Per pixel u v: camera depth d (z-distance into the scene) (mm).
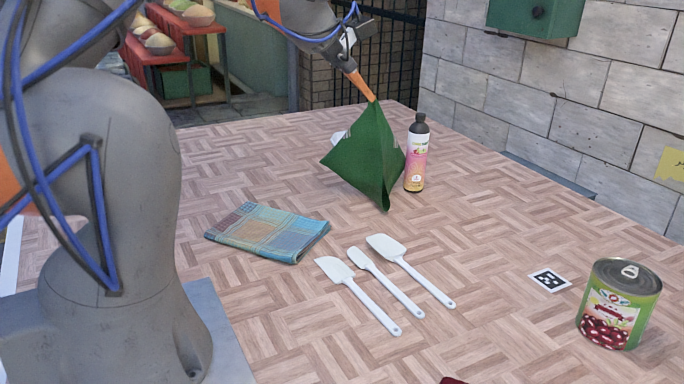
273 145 1537
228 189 1267
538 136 1779
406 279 949
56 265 597
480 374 745
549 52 1662
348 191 1271
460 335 818
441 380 721
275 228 1082
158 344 640
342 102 3374
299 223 1100
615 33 1451
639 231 1124
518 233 1105
